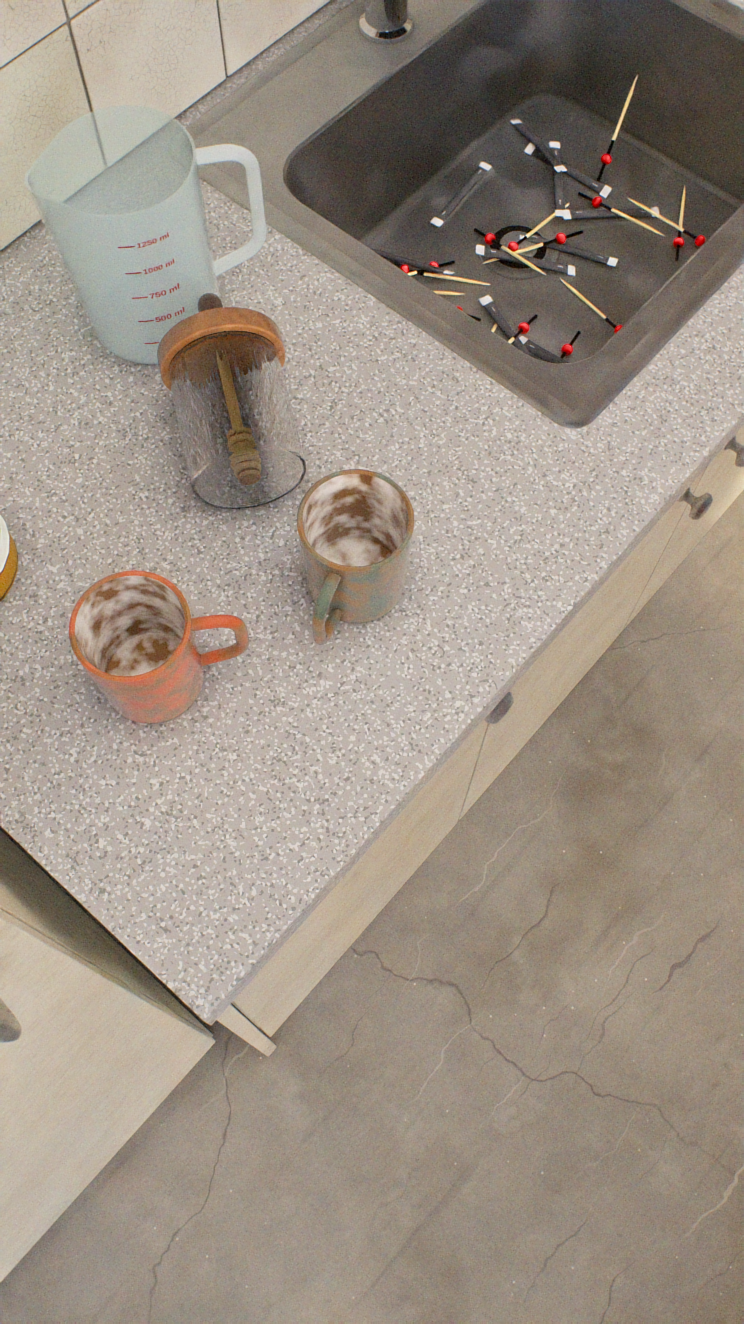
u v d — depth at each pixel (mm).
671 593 1872
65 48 890
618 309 1175
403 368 937
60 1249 1490
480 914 1667
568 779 1748
